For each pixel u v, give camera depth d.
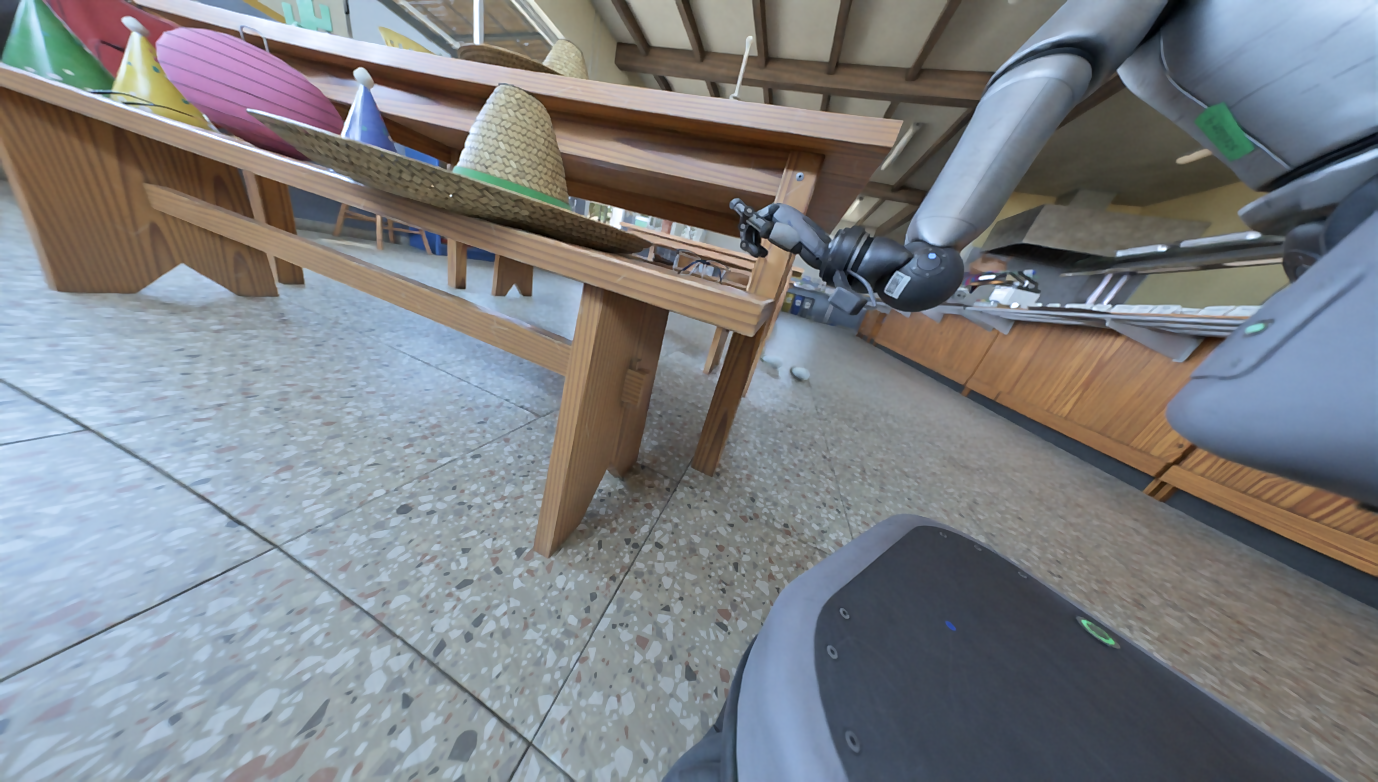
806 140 0.467
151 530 0.365
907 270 0.267
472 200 0.298
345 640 0.312
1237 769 0.211
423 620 0.338
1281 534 1.157
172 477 0.423
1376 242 0.128
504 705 0.296
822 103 3.700
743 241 0.353
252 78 0.547
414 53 0.645
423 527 0.428
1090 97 2.562
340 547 0.383
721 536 0.549
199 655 0.290
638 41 3.552
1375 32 0.198
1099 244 3.909
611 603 0.399
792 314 8.926
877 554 0.285
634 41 3.571
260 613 0.319
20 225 1.023
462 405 0.706
